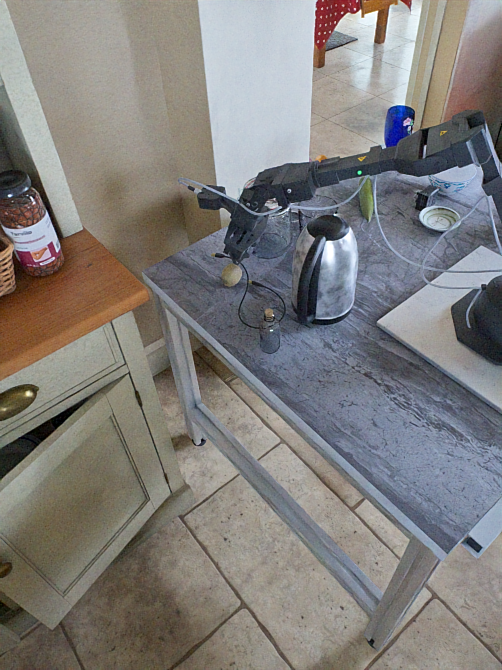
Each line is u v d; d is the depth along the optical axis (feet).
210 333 3.511
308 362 3.312
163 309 4.125
